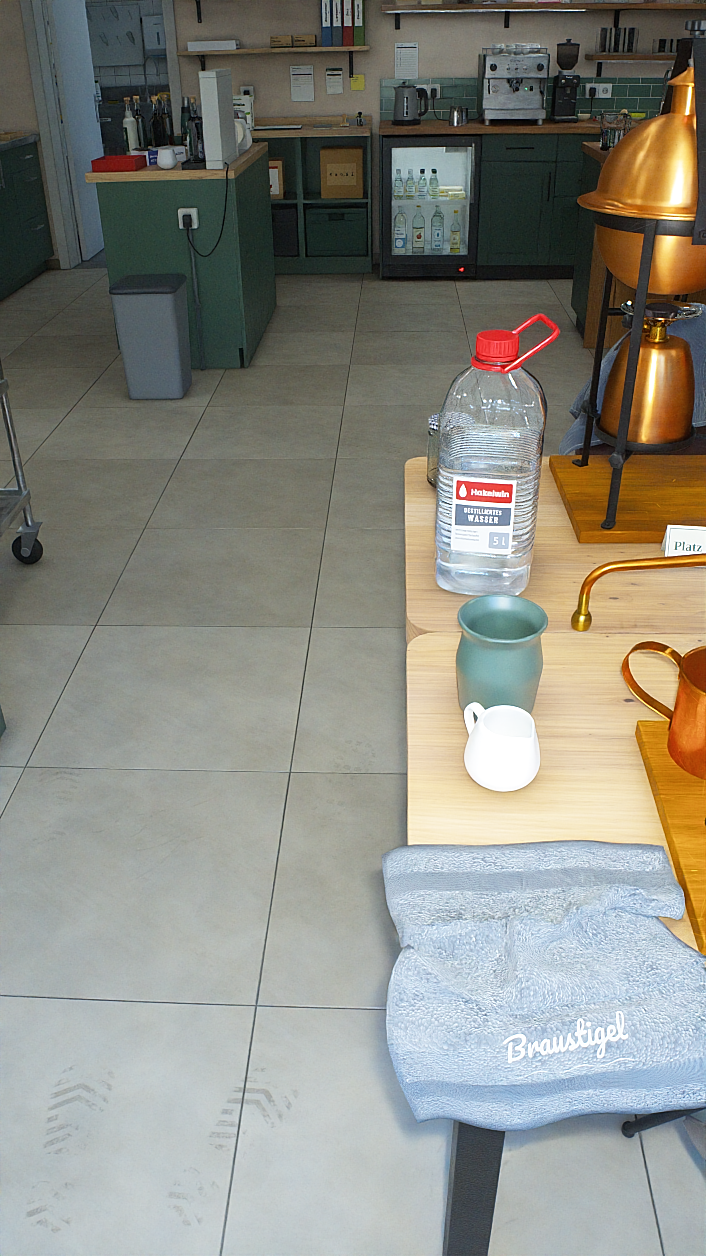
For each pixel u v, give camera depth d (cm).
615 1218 128.7
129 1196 132.7
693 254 119.6
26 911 177.9
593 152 447.6
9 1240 127.5
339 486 340.7
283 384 440.4
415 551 136.9
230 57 602.2
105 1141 139.7
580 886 82.5
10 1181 134.5
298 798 203.3
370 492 335.8
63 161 655.8
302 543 303.7
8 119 626.7
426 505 149.9
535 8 556.5
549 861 85.1
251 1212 130.7
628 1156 136.2
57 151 643.5
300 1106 144.2
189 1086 147.3
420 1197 132.1
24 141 605.8
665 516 140.6
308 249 632.1
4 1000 161.1
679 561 109.1
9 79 613.6
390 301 571.9
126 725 225.8
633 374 127.7
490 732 90.5
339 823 196.7
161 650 253.0
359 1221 129.4
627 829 88.9
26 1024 157.1
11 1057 151.8
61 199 653.9
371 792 204.5
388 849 190.1
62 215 658.7
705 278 123.0
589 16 580.4
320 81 607.6
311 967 166.3
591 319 474.5
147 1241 127.4
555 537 139.8
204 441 381.0
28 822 198.3
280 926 174.1
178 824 197.2
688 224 116.9
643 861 84.8
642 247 119.8
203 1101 145.1
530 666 98.7
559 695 107.0
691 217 114.5
